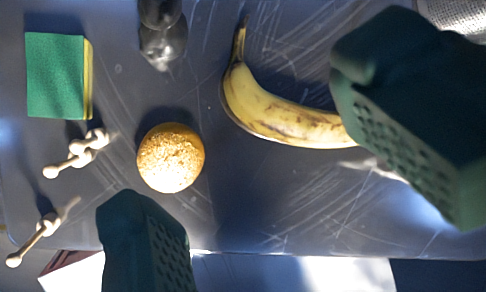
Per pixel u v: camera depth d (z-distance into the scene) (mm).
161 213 93
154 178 317
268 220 360
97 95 327
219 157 341
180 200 355
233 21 306
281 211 357
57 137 339
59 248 374
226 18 305
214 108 328
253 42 310
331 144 305
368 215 356
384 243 365
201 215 360
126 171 348
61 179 352
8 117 335
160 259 79
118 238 86
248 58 314
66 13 307
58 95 305
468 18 263
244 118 306
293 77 318
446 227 358
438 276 1193
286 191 350
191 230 365
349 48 63
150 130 320
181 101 327
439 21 285
